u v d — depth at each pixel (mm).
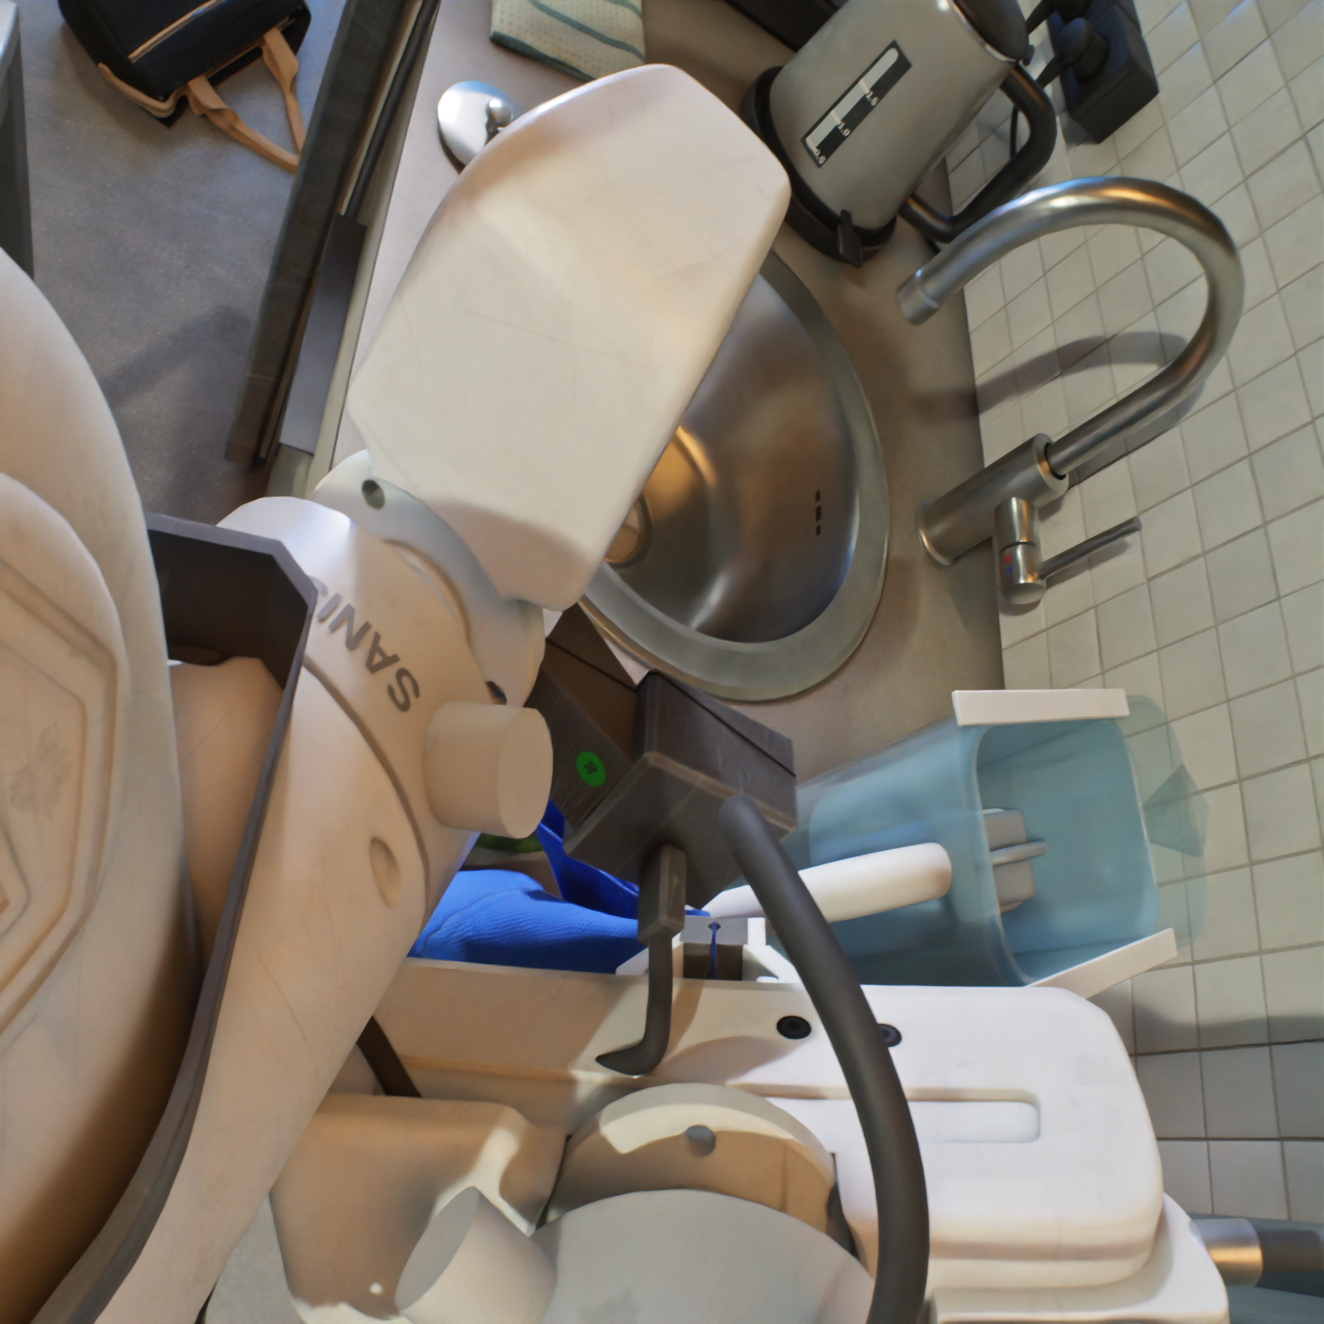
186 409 1347
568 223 143
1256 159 643
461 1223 123
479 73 638
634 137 154
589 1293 120
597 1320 115
